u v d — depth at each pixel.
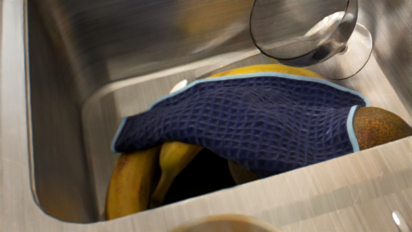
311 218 0.528
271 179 0.549
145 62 0.903
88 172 0.790
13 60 0.671
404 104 0.853
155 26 0.887
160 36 0.895
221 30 0.917
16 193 0.546
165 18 0.886
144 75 0.909
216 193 0.541
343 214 0.529
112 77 0.897
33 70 0.684
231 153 0.691
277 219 0.525
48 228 0.520
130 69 0.901
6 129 0.601
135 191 0.722
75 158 0.752
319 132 0.732
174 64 0.917
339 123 0.722
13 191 0.548
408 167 0.552
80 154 0.787
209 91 0.834
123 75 0.902
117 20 0.868
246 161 0.687
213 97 0.741
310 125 0.744
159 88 0.895
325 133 0.727
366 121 0.716
